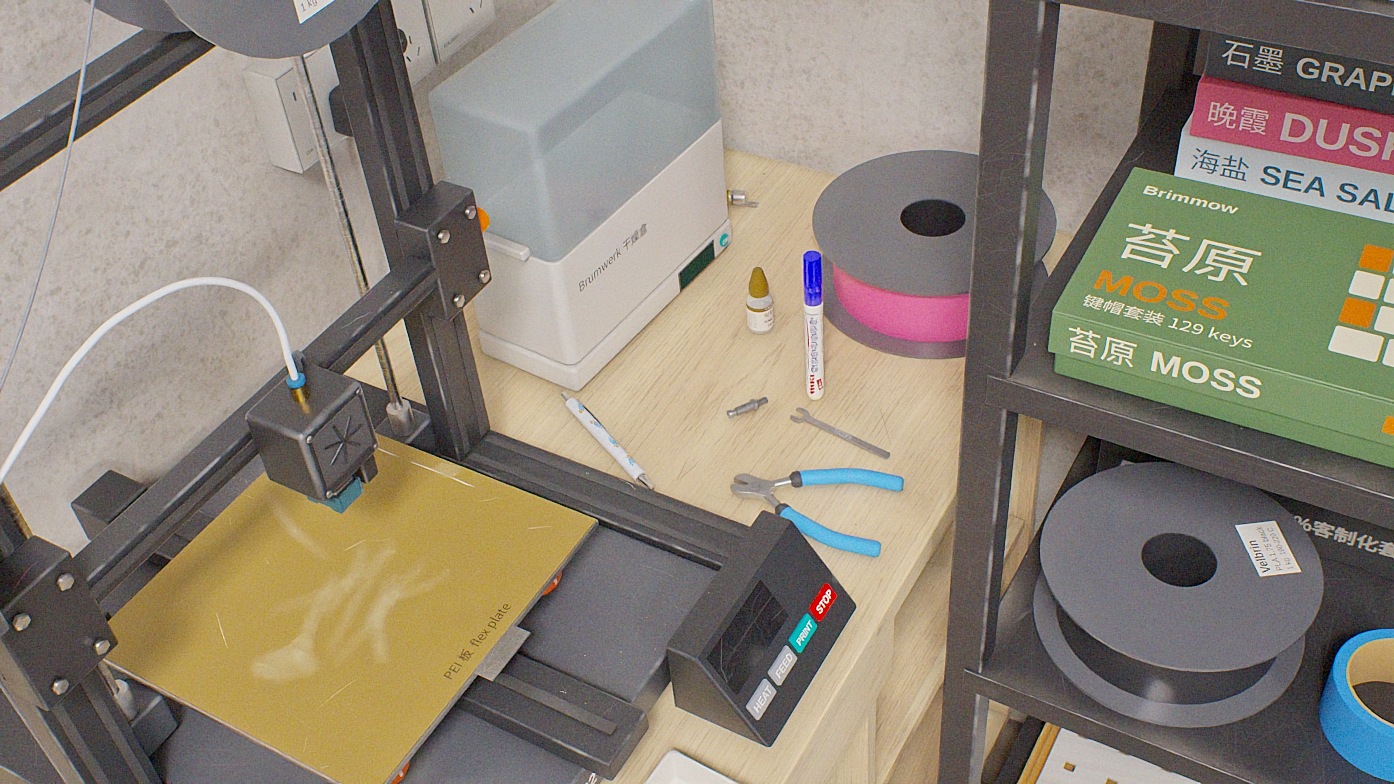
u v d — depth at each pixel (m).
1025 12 0.741
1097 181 1.268
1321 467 0.830
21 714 0.806
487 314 1.191
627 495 1.033
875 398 1.162
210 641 0.908
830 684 0.964
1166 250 0.903
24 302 1.006
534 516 0.965
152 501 0.786
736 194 1.360
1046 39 0.755
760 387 1.182
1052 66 0.780
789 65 1.361
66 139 0.690
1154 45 1.111
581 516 0.961
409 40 1.229
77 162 1.011
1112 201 1.029
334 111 1.164
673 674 0.919
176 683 0.886
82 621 0.750
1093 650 1.080
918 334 1.197
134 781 0.863
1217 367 0.836
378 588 0.929
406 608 0.915
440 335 1.000
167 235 1.101
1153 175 0.961
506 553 0.943
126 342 1.097
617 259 1.168
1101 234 0.919
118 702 0.867
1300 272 0.877
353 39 0.840
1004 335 0.883
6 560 0.727
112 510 1.037
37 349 1.027
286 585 0.937
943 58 1.271
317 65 1.140
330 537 0.965
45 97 0.689
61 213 1.011
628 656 0.937
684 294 1.278
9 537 0.729
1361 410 0.806
